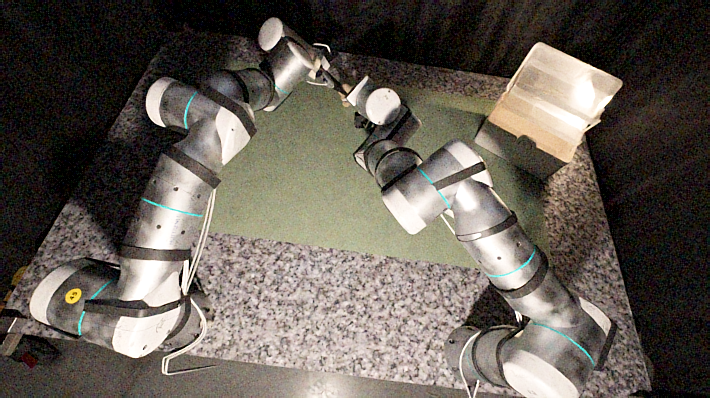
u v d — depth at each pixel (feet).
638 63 3.710
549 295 1.760
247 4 4.204
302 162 3.758
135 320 1.630
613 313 3.286
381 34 4.398
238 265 3.161
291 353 2.856
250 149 3.774
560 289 1.792
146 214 1.712
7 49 2.594
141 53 4.105
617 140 3.862
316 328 2.967
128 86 3.961
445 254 3.406
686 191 2.984
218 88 2.157
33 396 4.575
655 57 3.499
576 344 1.772
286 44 2.844
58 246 3.087
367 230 3.448
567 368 1.711
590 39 4.091
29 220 2.979
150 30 4.245
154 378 4.802
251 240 3.286
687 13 3.215
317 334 2.945
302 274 3.178
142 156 3.606
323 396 4.894
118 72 3.773
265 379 4.925
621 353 3.115
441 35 4.296
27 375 4.678
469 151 1.701
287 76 2.917
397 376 2.851
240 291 3.053
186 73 4.215
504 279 1.784
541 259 1.766
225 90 2.184
